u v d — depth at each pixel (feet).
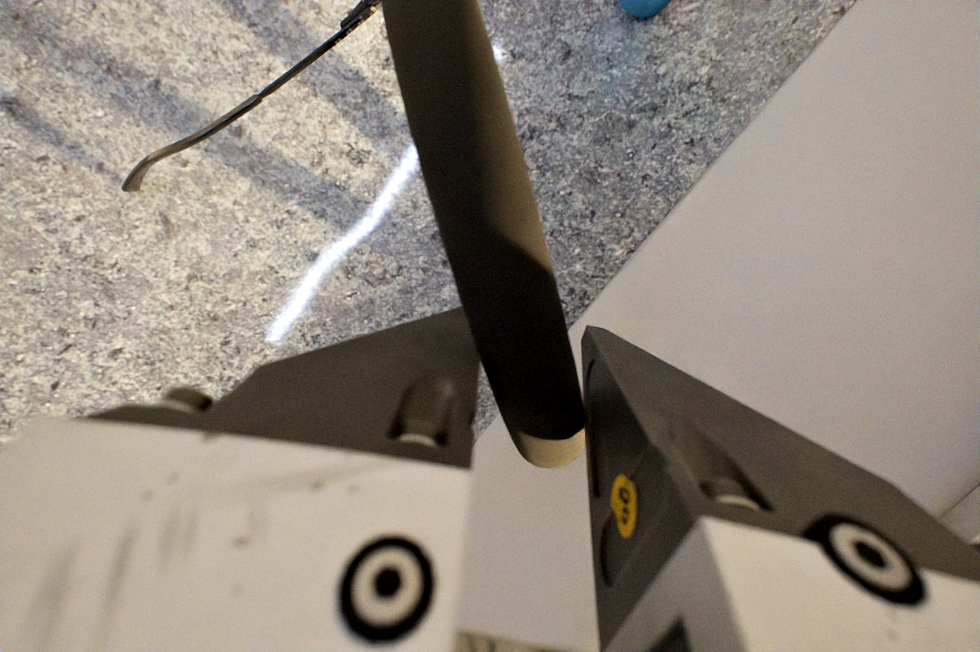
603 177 0.742
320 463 0.172
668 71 0.729
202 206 0.774
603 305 0.760
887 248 0.738
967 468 0.753
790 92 0.729
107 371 0.798
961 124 0.724
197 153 0.769
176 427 0.184
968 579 0.192
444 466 0.186
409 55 0.268
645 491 0.236
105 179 0.778
